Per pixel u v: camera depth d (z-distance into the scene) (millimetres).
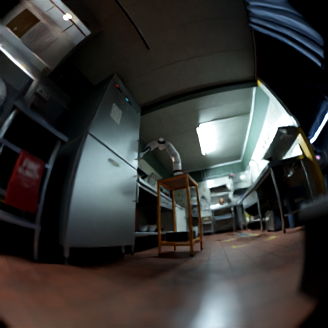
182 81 1981
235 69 1580
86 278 432
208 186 4688
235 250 926
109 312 208
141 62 1660
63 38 843
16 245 475
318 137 2565
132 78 1931
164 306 265
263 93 1588
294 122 1025
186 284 433
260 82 1515
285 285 145
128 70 1782
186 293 345
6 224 566
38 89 779
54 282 287
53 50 873
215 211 4137
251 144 3042
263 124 2031
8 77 511
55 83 1215
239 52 1260
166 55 1546
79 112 1208
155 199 2068
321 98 1140
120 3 681
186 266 728
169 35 1227
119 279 497
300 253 270
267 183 1857
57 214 665
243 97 2090
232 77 1744
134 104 1698
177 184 1676
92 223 749
